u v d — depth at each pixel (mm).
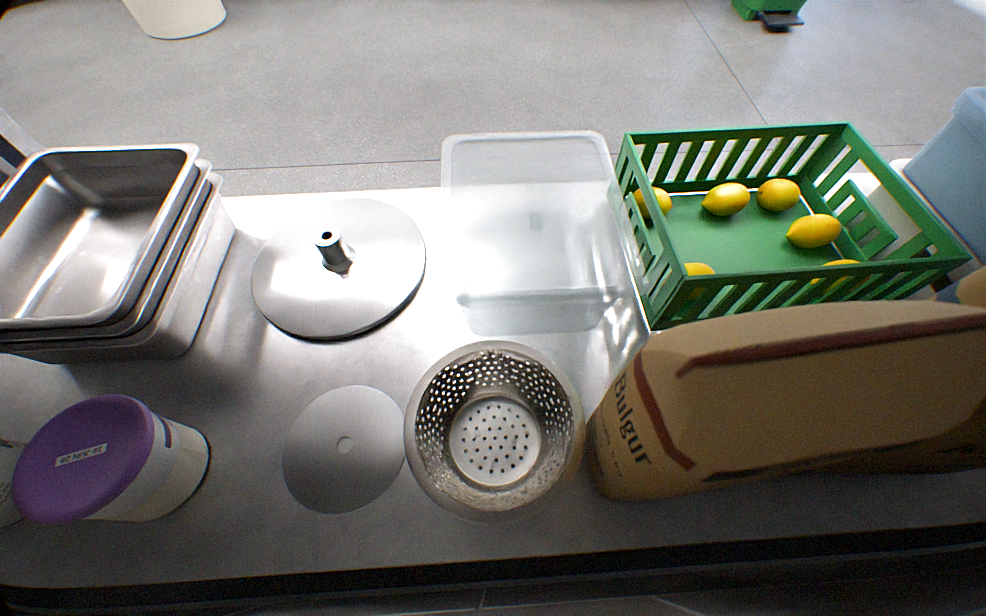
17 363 593
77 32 1555
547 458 527
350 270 663
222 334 620
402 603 450
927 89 1367
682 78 1395
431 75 1396
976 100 523
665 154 688
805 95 1345
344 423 546
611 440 391
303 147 1191
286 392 572
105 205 676
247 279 675
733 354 231
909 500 501
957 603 253
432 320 635
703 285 509
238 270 684
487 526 485
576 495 504
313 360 598
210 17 1539
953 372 251
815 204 739
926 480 514
